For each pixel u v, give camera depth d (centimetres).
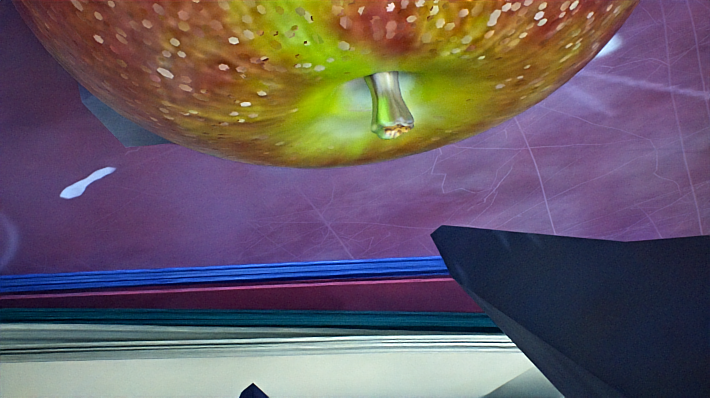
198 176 29.6
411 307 37.5
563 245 13.3
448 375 36.7
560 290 12.6
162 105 14.0
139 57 13.4
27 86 25.1
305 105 14.0
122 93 14.1
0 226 29.5
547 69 14.3
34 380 30.2
